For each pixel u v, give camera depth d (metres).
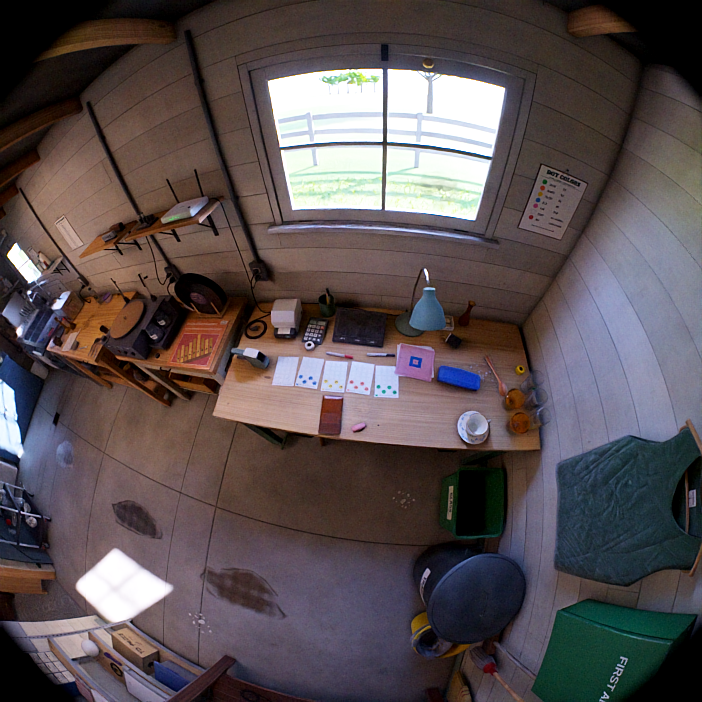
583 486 0.542
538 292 1.017
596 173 0.453
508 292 1.069
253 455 1.672
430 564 1.026
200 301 1.193
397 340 1.200
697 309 0.214
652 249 0.345
